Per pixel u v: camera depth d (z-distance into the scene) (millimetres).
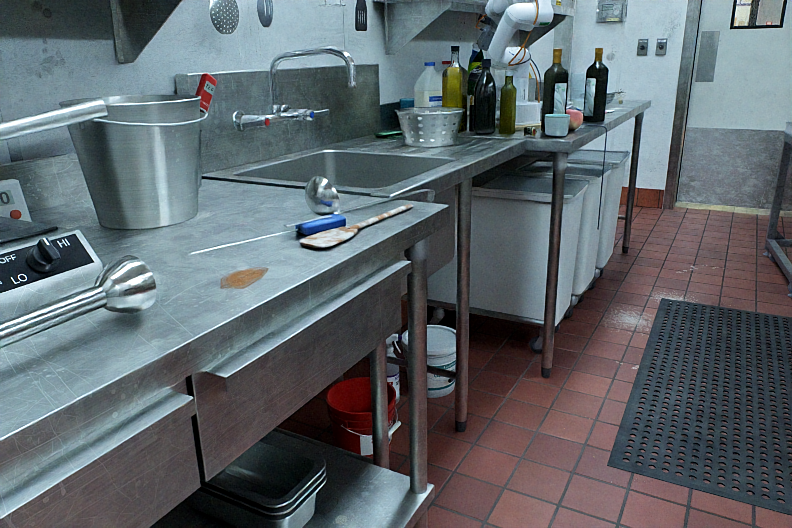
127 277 697
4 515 496
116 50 1408
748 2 28792
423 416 1361
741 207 4872
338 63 2164
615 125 2707
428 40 2728
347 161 1956
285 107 1852
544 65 5000
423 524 1453
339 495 1424
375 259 1012
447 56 2918
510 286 2544
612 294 3212
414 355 1312
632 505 1734
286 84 1851
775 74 4367
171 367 659
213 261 934
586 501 1753
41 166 1259
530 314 2544
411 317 1287
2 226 818
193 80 1541
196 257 954
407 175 1867
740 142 4589
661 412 2163
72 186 1324
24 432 525
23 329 609
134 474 646
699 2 4432
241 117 1677
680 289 3260
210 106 1602
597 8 4694
